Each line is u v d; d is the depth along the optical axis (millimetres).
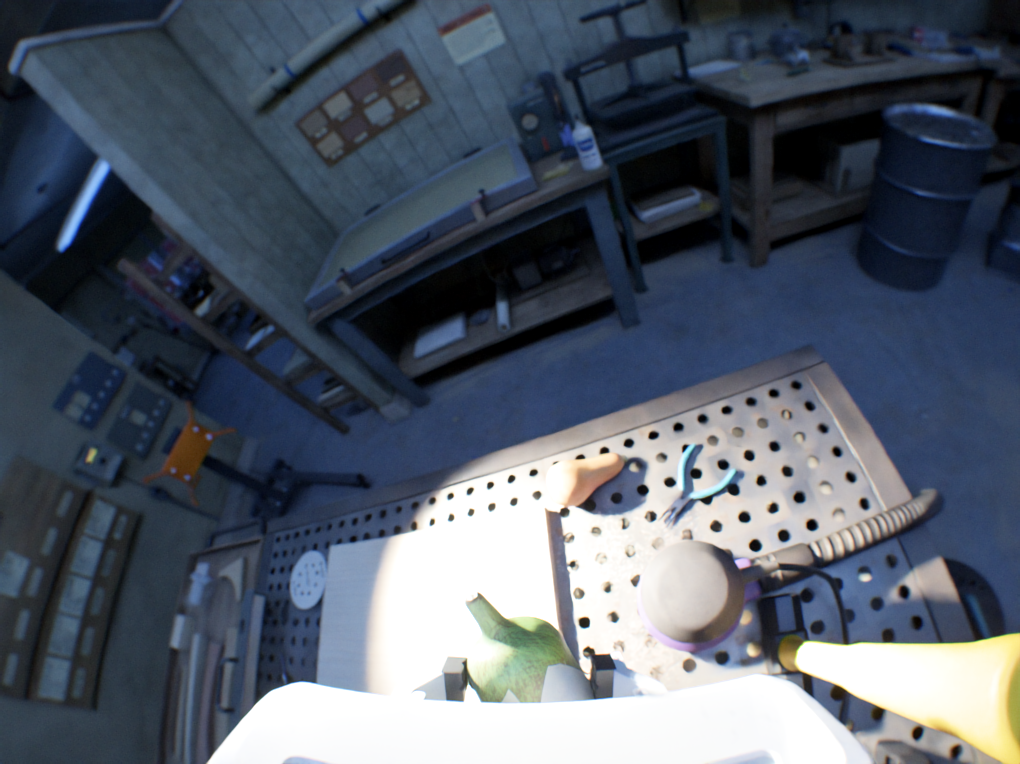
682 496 465
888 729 218
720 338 1539
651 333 1716
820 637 308
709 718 90
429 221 1279
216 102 1160
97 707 999
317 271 1700
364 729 90
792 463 425
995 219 1084
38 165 1501
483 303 2035
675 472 493
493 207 1236
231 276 1245
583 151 1071
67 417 1393
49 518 1139
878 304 1254
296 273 1545
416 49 1239
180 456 1423
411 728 93
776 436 453
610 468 504
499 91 1450
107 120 668
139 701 1224
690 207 1630
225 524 2273
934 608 255
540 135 1296
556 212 1275
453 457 1814
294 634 600
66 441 1361
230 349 1603
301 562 691
